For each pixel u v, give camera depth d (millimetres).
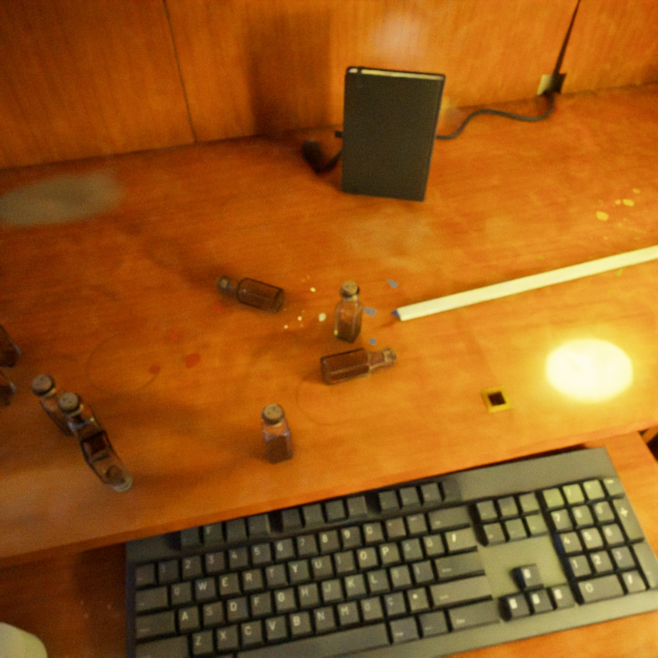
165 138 680
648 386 481
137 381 488
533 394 477
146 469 440
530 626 450
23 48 569
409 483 510
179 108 654
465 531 480
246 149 685
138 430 460
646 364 494
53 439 455
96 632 456
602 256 573
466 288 548
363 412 468
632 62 738
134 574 468
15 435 458
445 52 671
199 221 609
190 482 433
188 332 519
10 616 463
